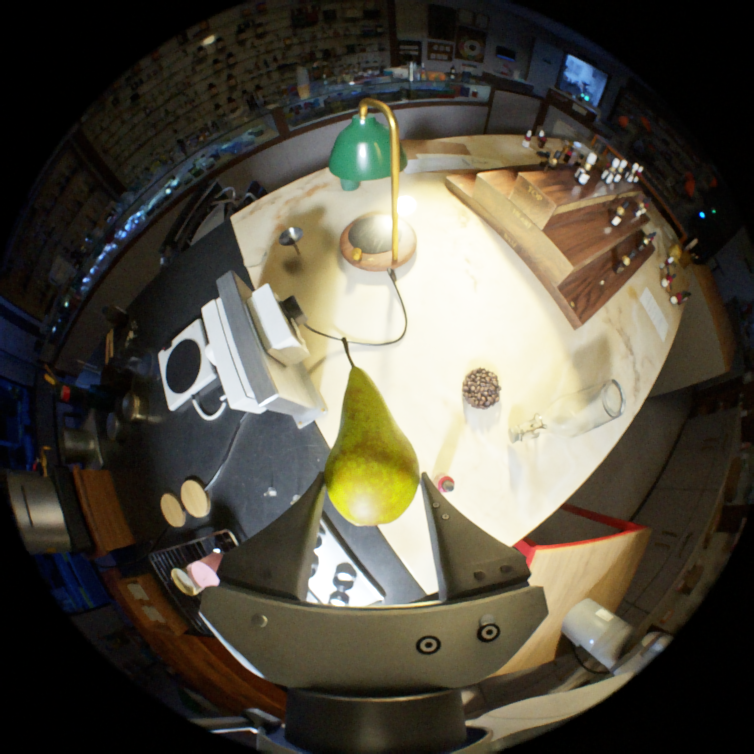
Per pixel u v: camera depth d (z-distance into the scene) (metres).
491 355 0.410
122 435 0.383
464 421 0.389
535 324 0.419
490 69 1.439
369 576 0.337
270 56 0.772
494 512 0.352
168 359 0.414
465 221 0.479
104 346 0.471
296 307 0.314
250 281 0.468
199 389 0.410
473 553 0.087
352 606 0.071
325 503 0.369
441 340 0.419
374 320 0.432
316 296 0.448
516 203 0.364
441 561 0.090
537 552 0.324
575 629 0.200
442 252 0.460
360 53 1.097
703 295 0.463
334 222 0.490
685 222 0.557
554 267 0.379
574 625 0.213
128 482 0.378
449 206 0.491
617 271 0.398
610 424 0.367
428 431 0.388
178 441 0.399
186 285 0.481
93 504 0.264
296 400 0.310
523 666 0.222
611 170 0.272
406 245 0.445
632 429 1.183
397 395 0.403
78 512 0.200
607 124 1.163
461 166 0.526
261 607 0.057
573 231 0.356
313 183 0.531
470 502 0.359
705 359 0.544
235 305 0.285
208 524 0.361
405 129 1.434
